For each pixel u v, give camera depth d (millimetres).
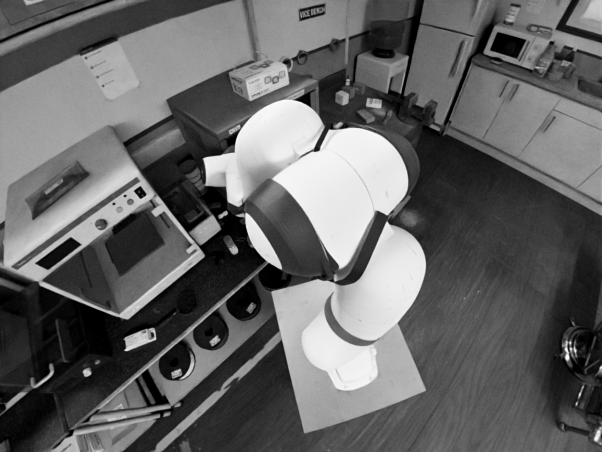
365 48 1830
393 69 1645
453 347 1300
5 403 569
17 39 401
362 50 1818
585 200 1791
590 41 1453
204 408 1198
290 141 267
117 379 676
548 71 1632
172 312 820
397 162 245
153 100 968
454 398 1132
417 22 2171
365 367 617
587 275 1437
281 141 266
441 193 2044
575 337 1144
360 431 1091
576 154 1634
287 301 830
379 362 683
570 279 1440
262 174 326
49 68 635
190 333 1332
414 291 237
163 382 1161
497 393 1110
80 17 466
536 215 1812
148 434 1108
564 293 1388
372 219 238
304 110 276
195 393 1250
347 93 1516
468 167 2221
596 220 1712
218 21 962
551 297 1387
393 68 1637
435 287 1548
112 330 780
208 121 718
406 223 1885
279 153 272
